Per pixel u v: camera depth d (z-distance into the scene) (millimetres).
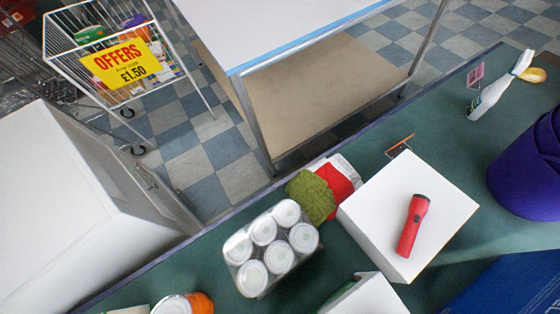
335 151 848
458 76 1015
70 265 575
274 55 745
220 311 605
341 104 1458
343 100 1475
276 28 778
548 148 517
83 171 686
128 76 1182
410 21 2303
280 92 1556
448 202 583
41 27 2085
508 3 2357
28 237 587
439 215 567
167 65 1295
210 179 1485
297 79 1615
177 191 1455
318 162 791
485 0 2418
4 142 772
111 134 1381
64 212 618
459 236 663
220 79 1673
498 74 1005
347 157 831
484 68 1031
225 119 1759
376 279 402
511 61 1044
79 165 699
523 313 384
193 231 1035
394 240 543
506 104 912
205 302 576
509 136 832
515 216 682
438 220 561
